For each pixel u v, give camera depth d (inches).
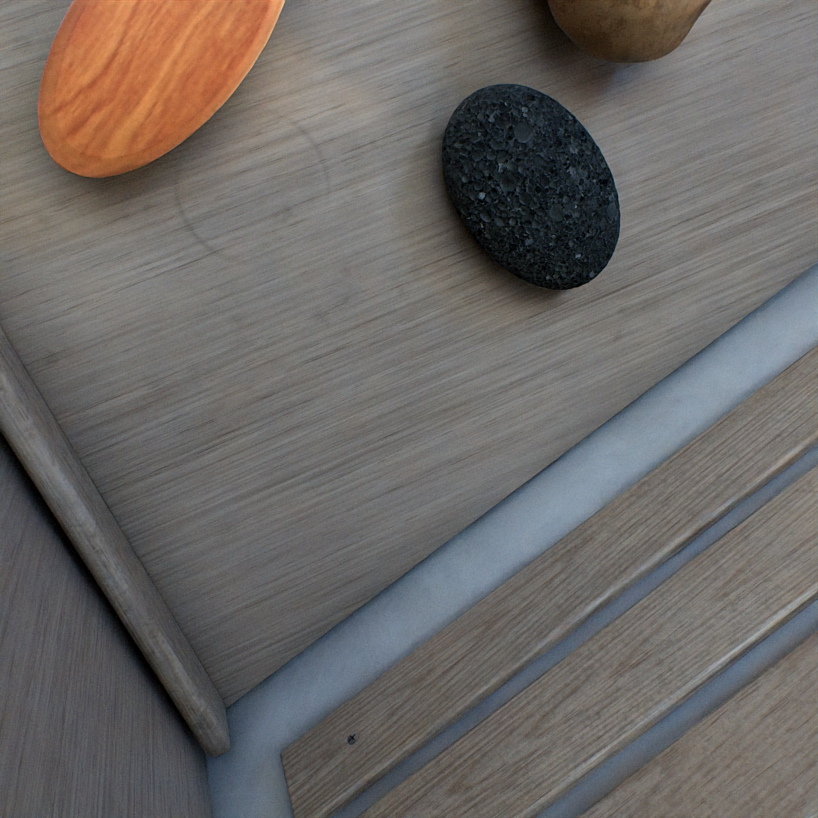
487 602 13.85
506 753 11.32
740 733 9.74
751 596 11.11
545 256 12.85
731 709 10.03
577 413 15.80
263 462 14.05
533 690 11.90
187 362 12.98
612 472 15.10
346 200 12.83
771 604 10.84
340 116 12.33
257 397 13.58
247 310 12.98
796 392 13.65
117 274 12.15
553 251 12.86
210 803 13.92
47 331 12.13
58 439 12.18
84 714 10.20
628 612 12.04
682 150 14.41
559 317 14.87
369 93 12.34
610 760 10.71
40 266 11.77
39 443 11.39
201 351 12.99
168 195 11.97
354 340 13.75
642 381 16.02
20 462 11.46
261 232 12.60
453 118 12.12
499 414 15.23
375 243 13.24
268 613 15.23
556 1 11.47
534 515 15.38
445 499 15.56
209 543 14.30
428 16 12.20
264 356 13.35
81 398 12.66
